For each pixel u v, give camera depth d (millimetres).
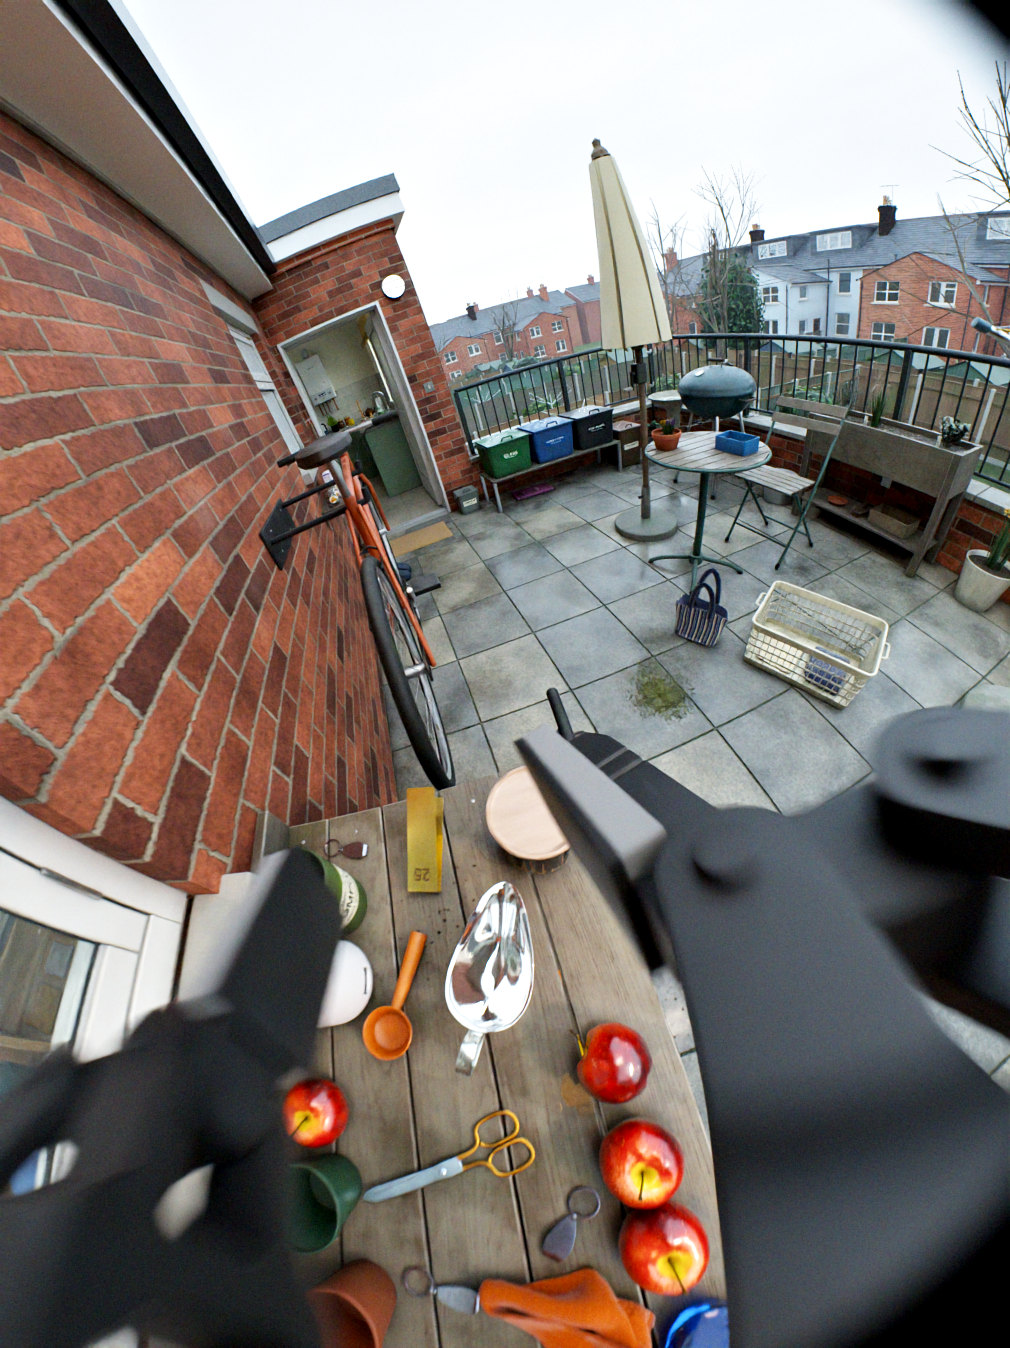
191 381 895
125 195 662
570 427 2684
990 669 531
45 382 384
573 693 1538
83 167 476
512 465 2890
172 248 994
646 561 1942
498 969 333
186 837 424
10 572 302
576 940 339
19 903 231
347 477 1155
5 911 223
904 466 845
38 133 313
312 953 52
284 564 1196
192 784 477
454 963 327
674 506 2222
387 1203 172
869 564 1152
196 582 668
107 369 533
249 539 982
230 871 470
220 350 1234
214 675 629
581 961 319
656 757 1166
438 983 358
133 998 279
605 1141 156
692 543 1881
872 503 1213
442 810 544
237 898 416
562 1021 278
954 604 753
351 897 433
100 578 434
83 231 486
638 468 2834
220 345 1253
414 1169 197
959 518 728
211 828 475
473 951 340
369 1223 157
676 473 2390
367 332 3201
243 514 995
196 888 415
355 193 1744
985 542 622
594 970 305
